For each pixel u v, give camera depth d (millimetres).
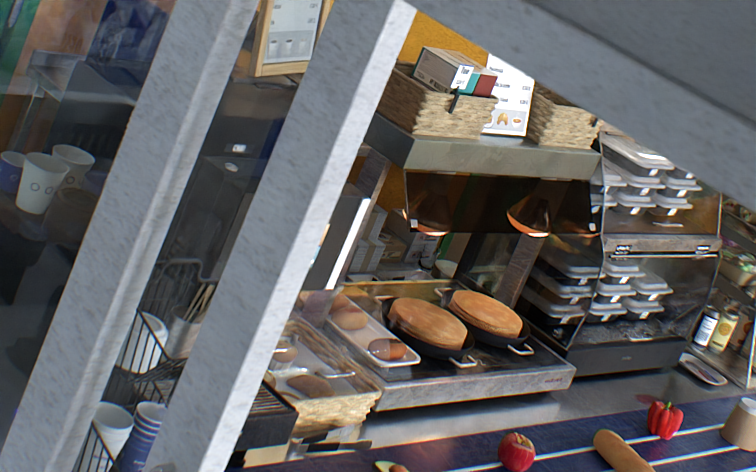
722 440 4241
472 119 3755
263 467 3138
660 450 4010
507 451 3537
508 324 4086
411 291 4189
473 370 3846
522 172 3947
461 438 3619
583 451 3817
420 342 3794
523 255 4265
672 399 4444
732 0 1764
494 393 3900
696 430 4230
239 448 2995
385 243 6568
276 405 3074
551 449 3756
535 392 4102
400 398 3618
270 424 3031
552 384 4085
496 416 3862
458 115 3708
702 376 4721
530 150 3930
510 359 4008
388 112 3673
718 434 4271
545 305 4362
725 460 4116
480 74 3732
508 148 3860
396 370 3666
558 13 1914
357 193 3023
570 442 3837
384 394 3565
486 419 3822
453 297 4118
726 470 4055
